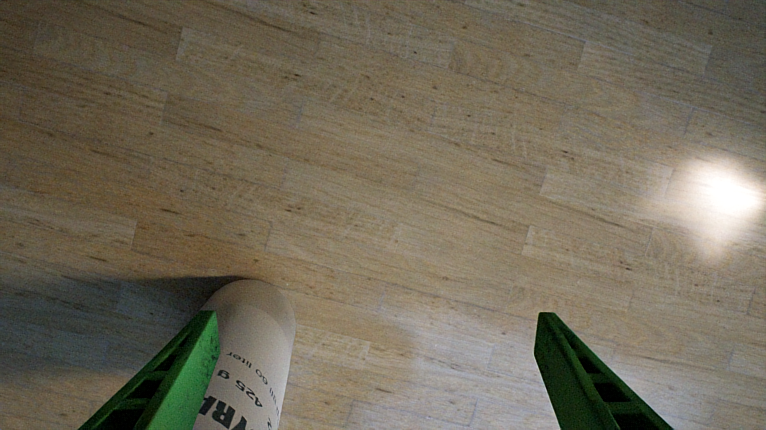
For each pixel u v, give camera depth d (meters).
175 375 0.119
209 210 0.378
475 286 0.396
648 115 0.390
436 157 0.384
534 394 0.407
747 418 0.419
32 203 0.371
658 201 0.397
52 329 0.380
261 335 0.282
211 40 0.367
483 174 0.387
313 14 0.369
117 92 0.367
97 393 0.387
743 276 0.407
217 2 0.365
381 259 0.389
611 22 0.382
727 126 0.395
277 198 0.380
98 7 0.361
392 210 0.386
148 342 0.385
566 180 0.392
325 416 0.399
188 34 0.366
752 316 0.411
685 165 0.396
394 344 0.396
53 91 0.364
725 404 0.417
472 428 0.407
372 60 0.375
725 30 0.387
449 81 0.379
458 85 0.380
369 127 0.379
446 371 0.401
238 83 0.371
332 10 0.370
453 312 0.397
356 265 0.389
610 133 0.390
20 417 0.385
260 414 0.216
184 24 0.365
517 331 0.401
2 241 0.372
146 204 0.375
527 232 0.394
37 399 0.385
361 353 0.396
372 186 0.384
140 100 0.368
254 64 0.370
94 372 0.385
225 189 0.378
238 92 0.371
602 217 0.396
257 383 0.233
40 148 0.367
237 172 0.377
